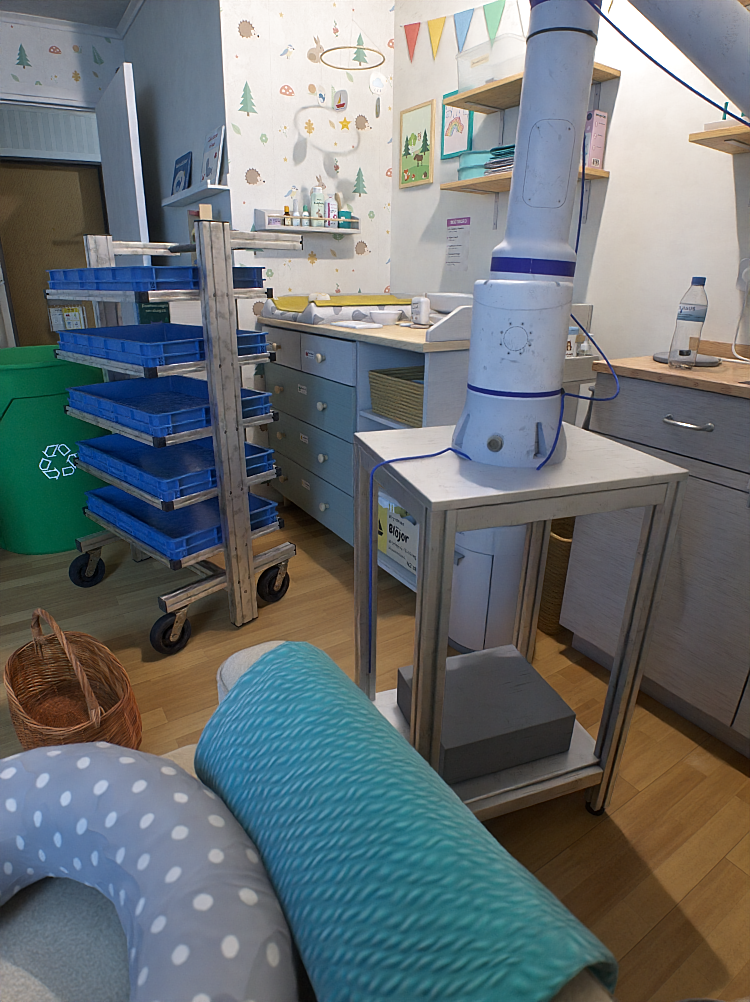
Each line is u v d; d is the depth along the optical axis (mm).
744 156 1412
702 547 1275
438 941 399
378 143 2552
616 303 1813
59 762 611
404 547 1965
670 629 1384
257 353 1687
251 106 2217
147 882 501
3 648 1714
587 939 408
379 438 1072
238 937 451
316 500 2366
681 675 1380
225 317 1506
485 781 1104
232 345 1545
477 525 817
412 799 494
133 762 615
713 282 1547
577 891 1040
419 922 415
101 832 554
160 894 486
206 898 476
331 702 608
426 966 391
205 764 662
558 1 861
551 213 977
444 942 397
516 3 1878
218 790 633
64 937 570
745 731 1263
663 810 1204
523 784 1099
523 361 876
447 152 2291
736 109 1401
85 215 5200
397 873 447
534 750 1138
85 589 2052
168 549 1644
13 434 2088
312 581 2130
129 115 2648
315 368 2147
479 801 1073
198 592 1727
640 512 1395
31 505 2205
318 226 2447
